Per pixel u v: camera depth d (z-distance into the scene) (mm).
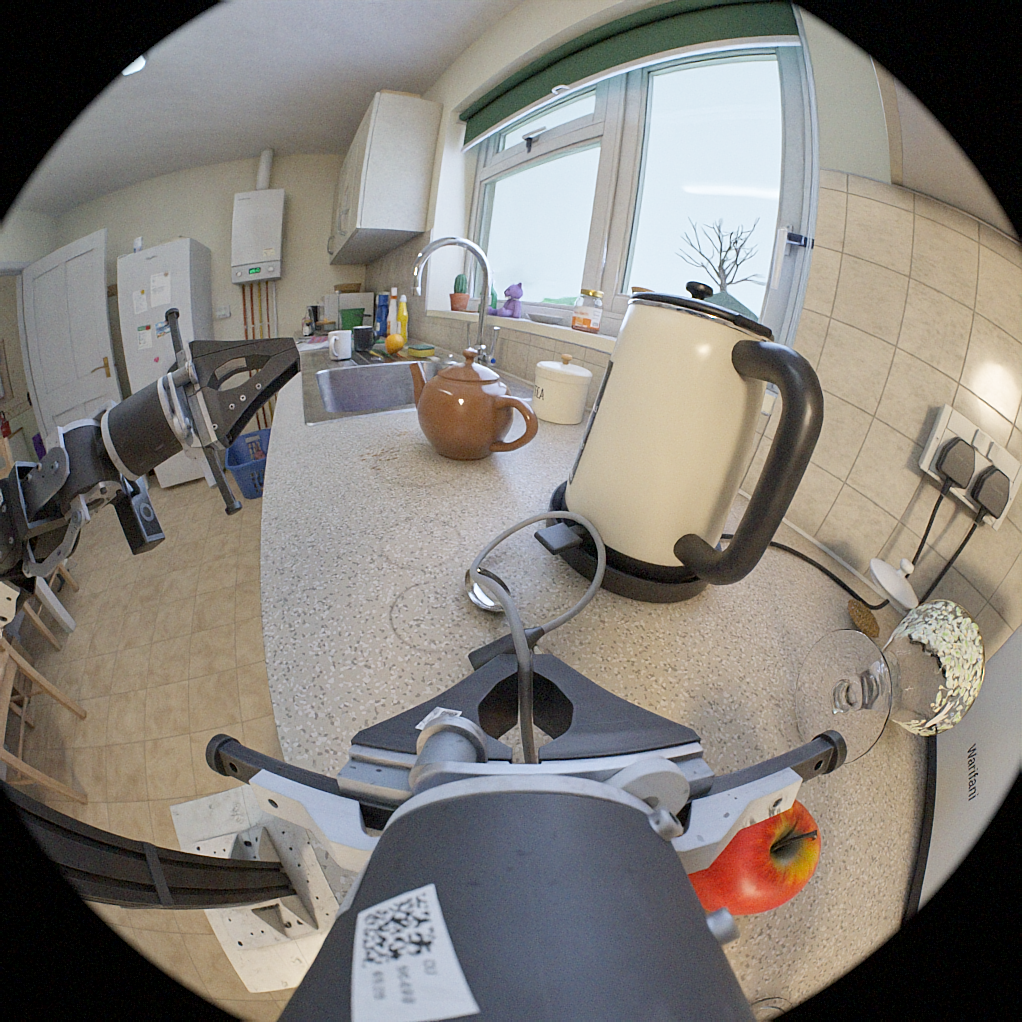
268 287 1826
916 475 203
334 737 135
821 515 336
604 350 620
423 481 363
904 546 226
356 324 1679
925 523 196
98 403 1088
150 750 486
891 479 236
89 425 104
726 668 193
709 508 213
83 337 800
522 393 728
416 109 739
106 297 810
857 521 288
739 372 166
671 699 175
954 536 156
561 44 320
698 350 170
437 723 63
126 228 765
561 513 269
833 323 255
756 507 148
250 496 1703
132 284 852
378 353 1114
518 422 561
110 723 458
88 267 583
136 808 296
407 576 244
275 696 145
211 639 934
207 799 267
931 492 185
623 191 581
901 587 165
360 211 963
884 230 131
